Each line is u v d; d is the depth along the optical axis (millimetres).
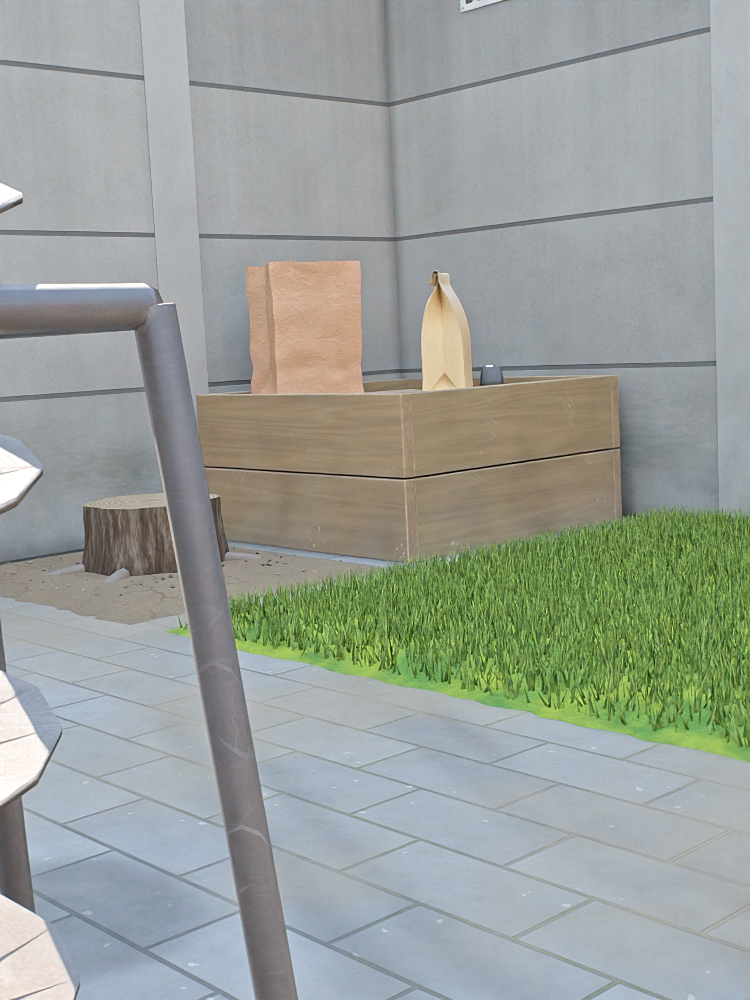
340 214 3997
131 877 1309
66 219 3391
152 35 3529
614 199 3535
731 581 2409
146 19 3515
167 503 541
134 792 1560
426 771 1583
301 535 3309
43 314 497
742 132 3239
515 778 1543
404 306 4152
